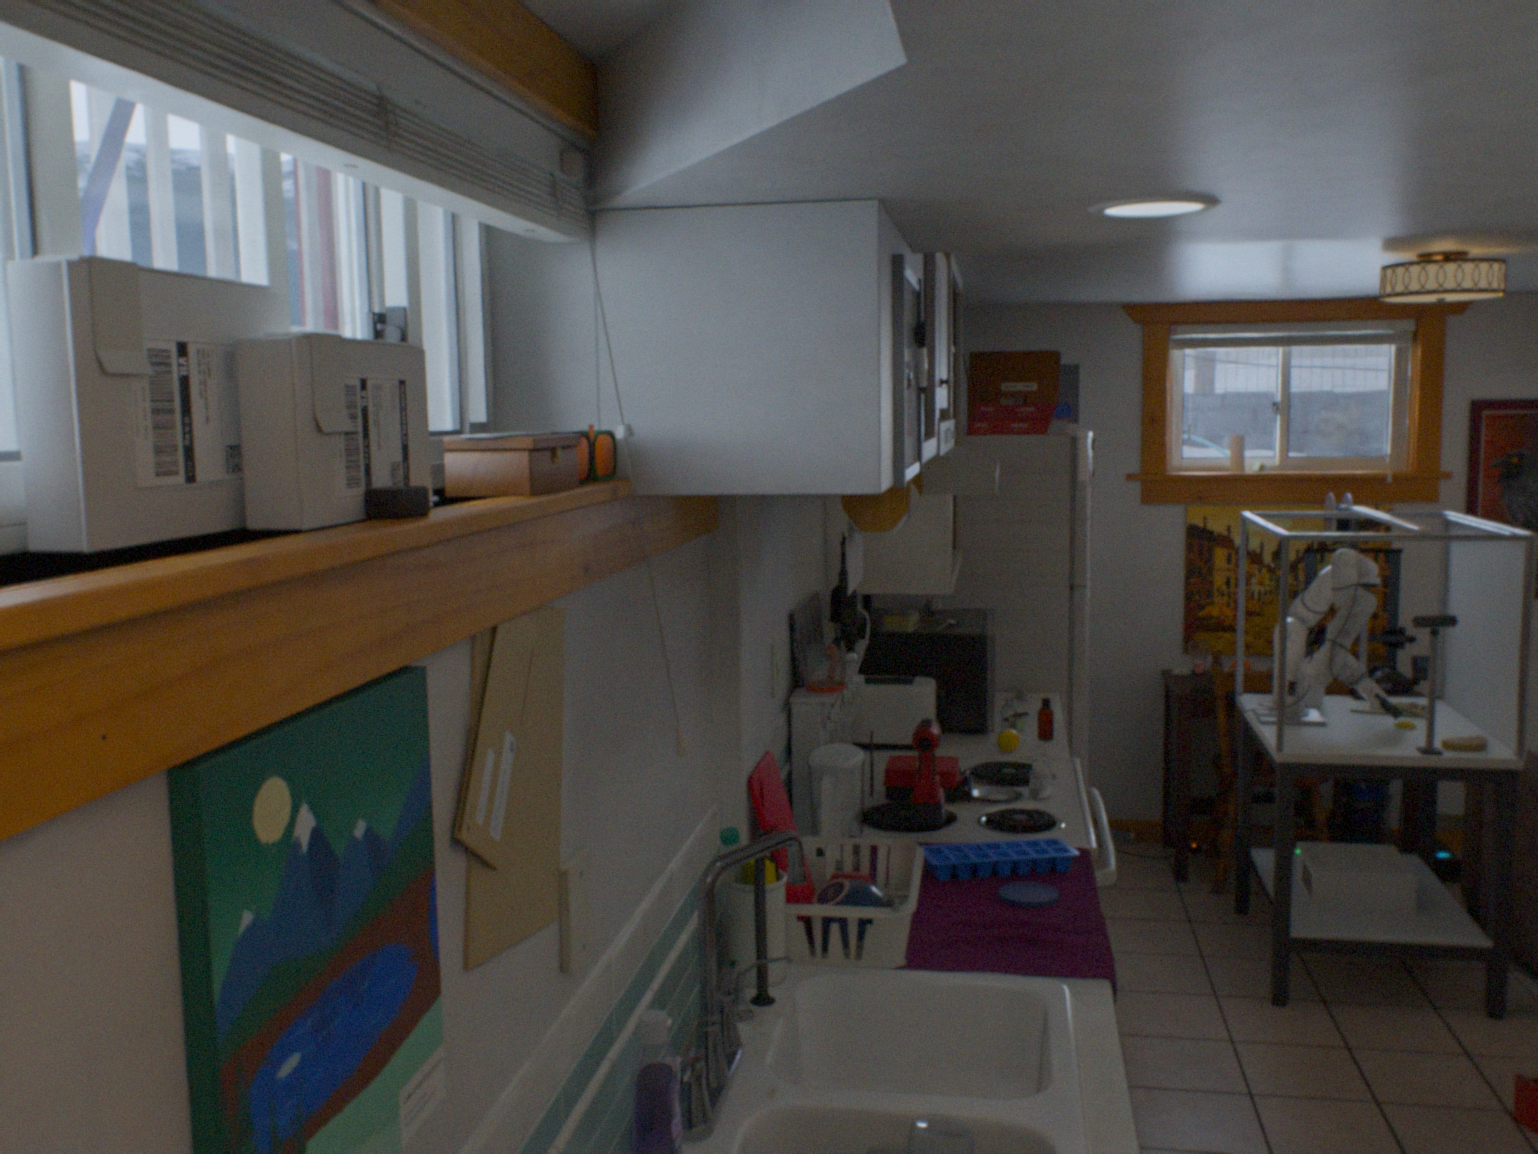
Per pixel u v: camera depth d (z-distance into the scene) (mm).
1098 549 5795
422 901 1104
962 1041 2224
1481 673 4433
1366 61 965
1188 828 5359
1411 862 4865
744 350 1610
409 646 1080
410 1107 1082
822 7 1048
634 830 1814
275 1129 883
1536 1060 3904
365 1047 1006
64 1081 716
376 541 977
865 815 3236
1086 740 4663
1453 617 4079
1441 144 1288
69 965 719
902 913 2289
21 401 848
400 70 1120
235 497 1016
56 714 679
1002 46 908
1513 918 4527
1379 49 932
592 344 1649
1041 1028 2149
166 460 932
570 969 1512
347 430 1040
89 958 735
